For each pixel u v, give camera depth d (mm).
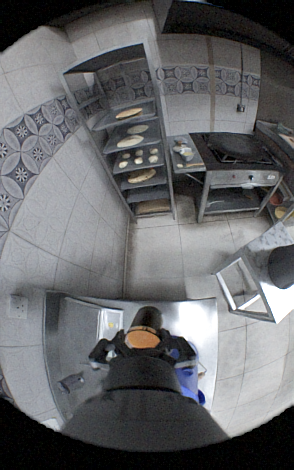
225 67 529
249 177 871
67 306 402
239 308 882
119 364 83
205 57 486
